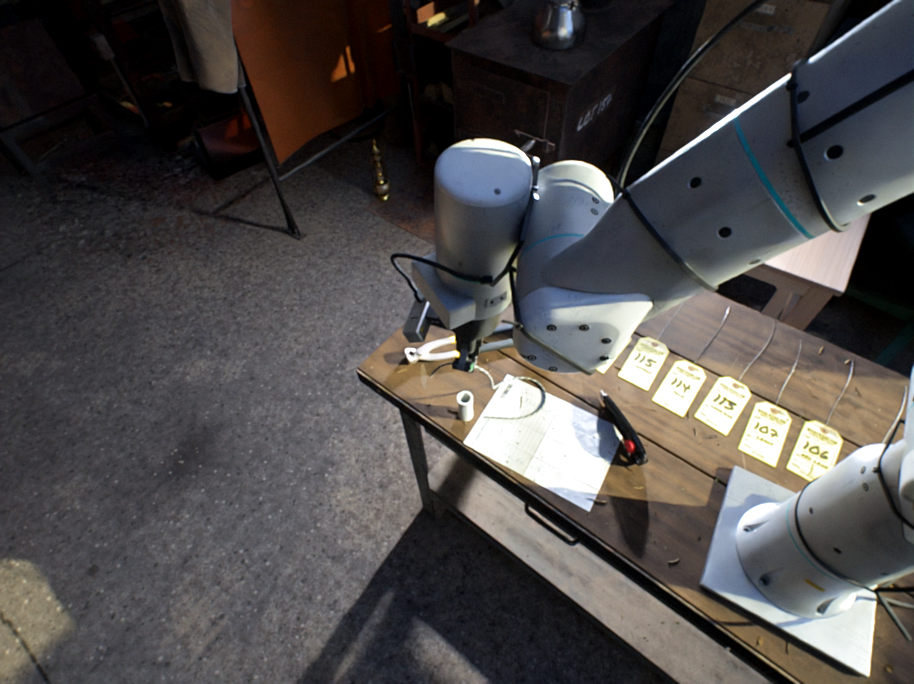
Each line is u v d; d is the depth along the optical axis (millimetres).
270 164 2210
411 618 1480
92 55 3795
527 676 1387
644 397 947
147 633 1479
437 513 1656
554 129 1838
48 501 1728
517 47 1841
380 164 2506
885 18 283
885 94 264
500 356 1013
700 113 2061
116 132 2883
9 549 1636
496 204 477
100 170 2907
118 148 3041
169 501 1714
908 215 1795
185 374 2029
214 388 1984
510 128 1949
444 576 1545
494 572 1548
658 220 365
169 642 1463
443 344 1019
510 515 1434
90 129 3179
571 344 441
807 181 305
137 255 2464
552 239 465
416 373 994
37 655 1456
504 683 1379
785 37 1737
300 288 2300
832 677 682
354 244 2471
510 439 902
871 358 1983
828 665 690
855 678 681
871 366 975
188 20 1635
